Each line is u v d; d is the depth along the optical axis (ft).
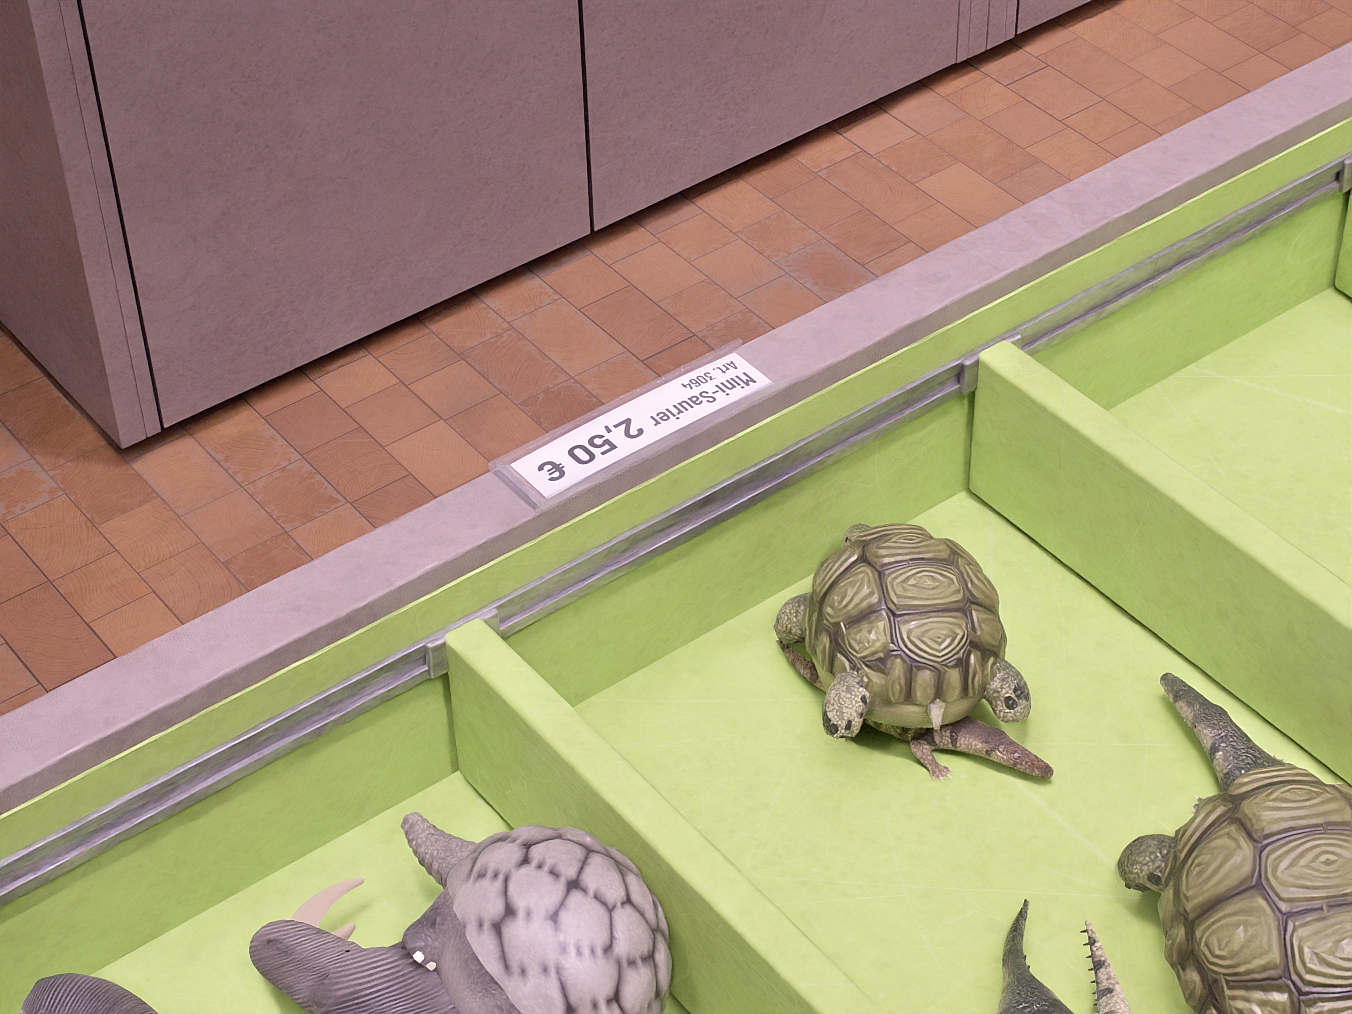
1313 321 2.845
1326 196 2.772
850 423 2.472
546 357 7.148
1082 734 2.414
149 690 2.138
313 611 2.201
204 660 2.162
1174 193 2.616
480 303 7.328
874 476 2.553
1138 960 2.225
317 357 7.049
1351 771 2.339
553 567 2.328
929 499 2.631
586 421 6.949
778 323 7.232
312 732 2.238
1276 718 2.394
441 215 7.047
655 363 7.118
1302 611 2.299
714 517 2.421
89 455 6.896
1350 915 2.033
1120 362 2.711
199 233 6.583
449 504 2.294
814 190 7.681
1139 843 2.199
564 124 7.144
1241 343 2.821
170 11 6.180
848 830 2.337
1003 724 2.426
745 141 7.624
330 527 6.671
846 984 1.989
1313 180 2.740
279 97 6.508
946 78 8.091
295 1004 2.212
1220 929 2.061
